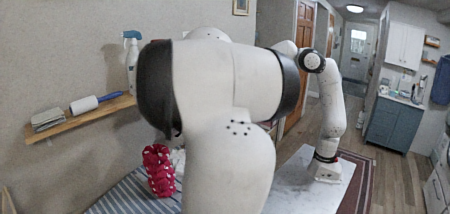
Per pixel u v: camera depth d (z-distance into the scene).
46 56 0.522
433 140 2.013
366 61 6.010
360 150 2.480
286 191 0.895
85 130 0.720
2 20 0.348
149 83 0.188
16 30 0.403
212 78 0.200
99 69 0.711
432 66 1.821
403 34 1.924
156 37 0.885
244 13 1.338
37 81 0.516
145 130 0.982
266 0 2.246
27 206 0.519
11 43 0.401
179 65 0.195
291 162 1.104
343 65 6.639
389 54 2.158
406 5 1.829
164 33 0.913
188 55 0.200
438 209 1.025
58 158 0.635
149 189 0.809
